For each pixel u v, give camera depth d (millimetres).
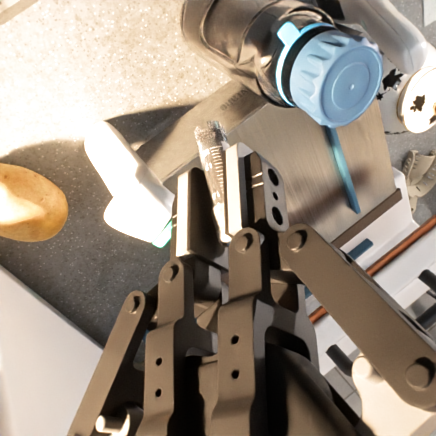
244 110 397
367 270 492
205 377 137
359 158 479
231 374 124
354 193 491
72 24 357
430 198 713
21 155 390
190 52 413
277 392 121
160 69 408
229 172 167
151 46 394
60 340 414
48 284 468
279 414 118
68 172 417
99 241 470
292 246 133
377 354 107
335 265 124
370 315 112
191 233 168
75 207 438
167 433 127
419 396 98
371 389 113
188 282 159
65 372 377
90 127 405
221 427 117
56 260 458
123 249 489
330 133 432
